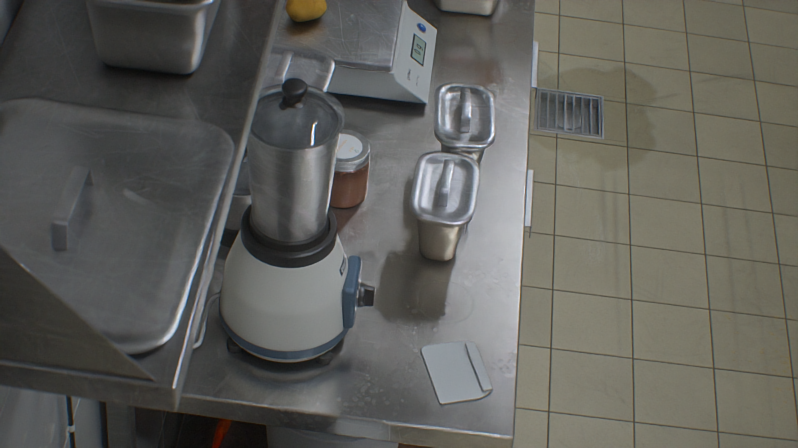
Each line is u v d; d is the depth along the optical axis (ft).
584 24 16.149
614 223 13.847
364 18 10.071
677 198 14.176
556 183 14.195
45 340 4.464
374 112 9.858
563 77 15.419
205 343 8.269
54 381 4.535
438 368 8.257
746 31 16.333
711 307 13.141
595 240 13.669
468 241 9.032
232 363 8.178
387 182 9.364
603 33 16.056
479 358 8.310
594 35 16.014
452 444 8.008
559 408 12.160
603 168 14.410
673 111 15.156
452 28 10.617
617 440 11.956
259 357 8.226
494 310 8.629
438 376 8.214
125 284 4.780
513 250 9.005
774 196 14.314
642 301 13.142
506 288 8.766
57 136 5.282
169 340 4.636
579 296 13.117
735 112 15.234
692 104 15.282
